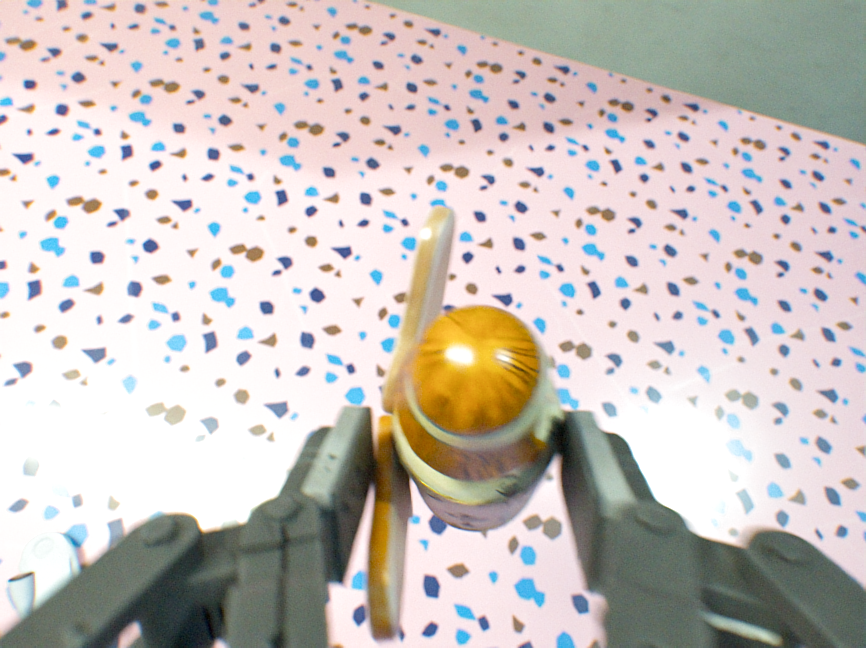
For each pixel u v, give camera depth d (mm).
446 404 90
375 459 140
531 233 620
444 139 661
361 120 659
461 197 630
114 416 493
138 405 499
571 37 1030
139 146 610
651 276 615
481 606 464
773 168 700
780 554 81
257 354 530
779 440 553
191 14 697
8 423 481
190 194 593
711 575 86
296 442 501
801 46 934
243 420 504
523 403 90
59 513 458
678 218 651
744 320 605
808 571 80
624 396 554
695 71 1025
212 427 499
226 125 634
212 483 480
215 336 533
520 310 580
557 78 722
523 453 106
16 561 441
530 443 105
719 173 686
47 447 477
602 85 726
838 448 556
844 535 521
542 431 128
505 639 456
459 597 465
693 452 538
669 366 572
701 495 522
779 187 688
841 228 672
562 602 472
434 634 452
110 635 73
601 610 71
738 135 716
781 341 599
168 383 510
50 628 71
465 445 97
